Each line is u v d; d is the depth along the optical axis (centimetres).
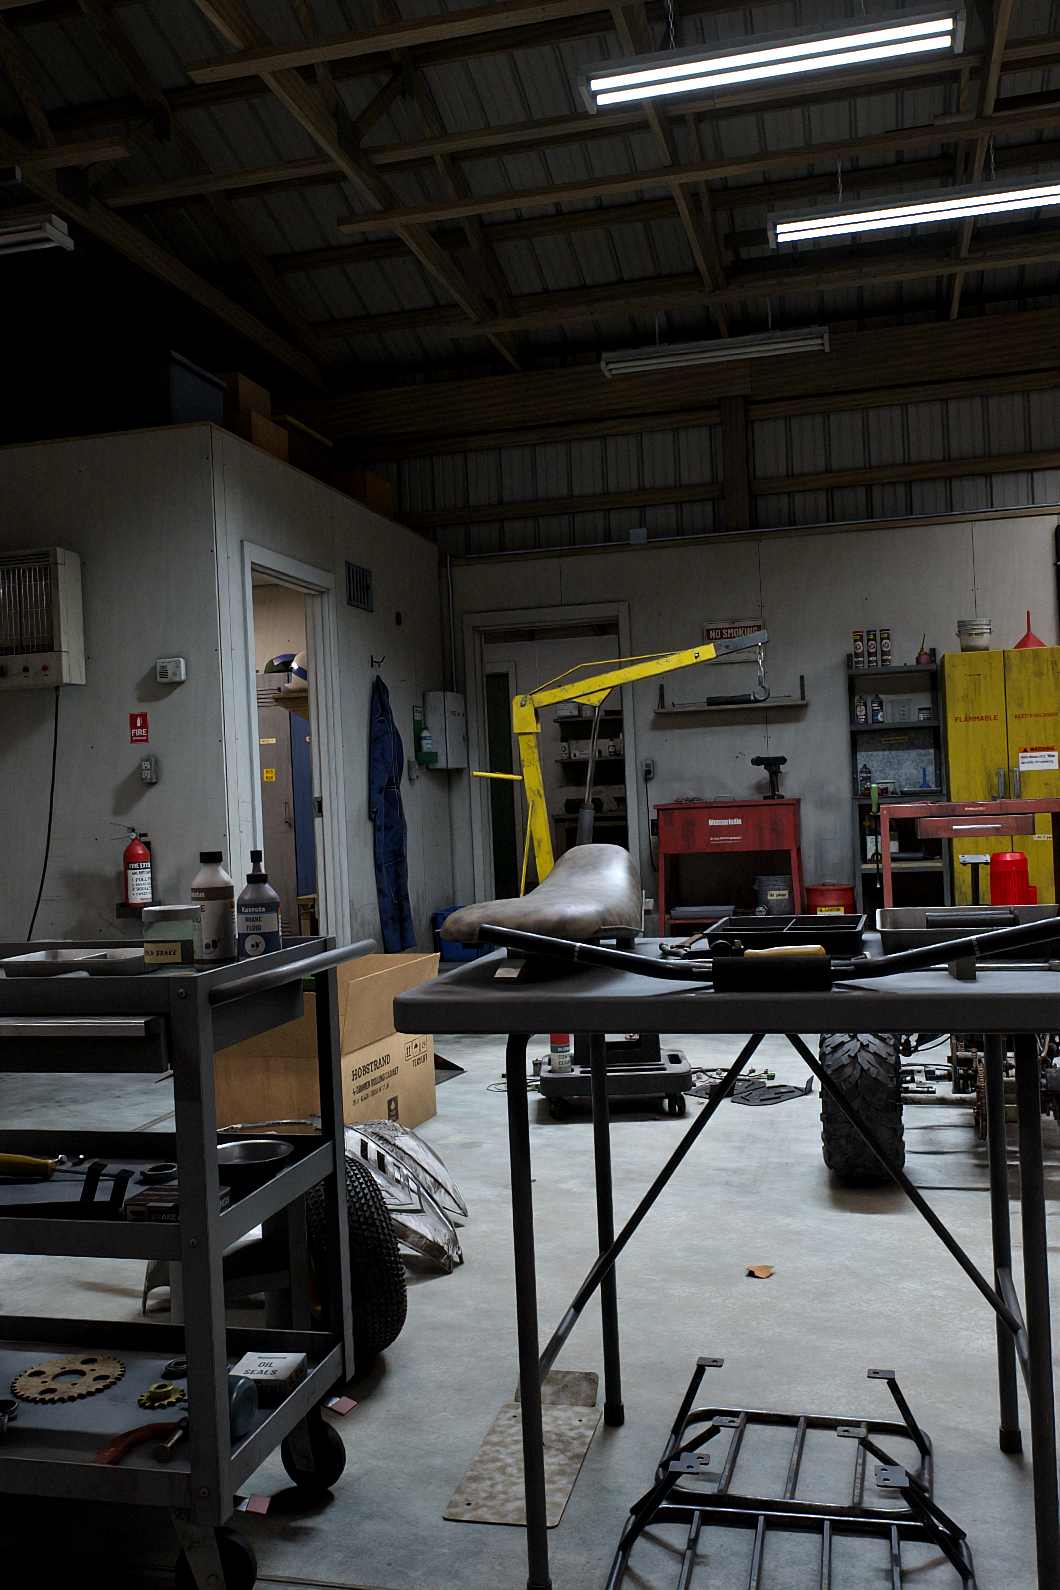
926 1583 167.3
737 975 155.6
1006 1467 194.5
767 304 840.1
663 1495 173.7
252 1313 266.7
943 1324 246.1
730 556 834.1
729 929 197.5
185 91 695.5
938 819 552.0
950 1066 462.8
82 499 591.5
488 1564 175.8
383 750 739.2
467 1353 242.8
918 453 825.3
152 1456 174.9
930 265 709.0
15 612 579.8
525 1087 165.8
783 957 155.6
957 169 700.0
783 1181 339.2
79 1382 197.3
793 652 825.6
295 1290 227.6
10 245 561.1
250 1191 188.7
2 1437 182.2
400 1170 301.4
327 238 800.4
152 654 584.2
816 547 821.7
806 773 824.4
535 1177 352.7
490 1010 160.9
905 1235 295.0
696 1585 169.1
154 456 583.1
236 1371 192.7
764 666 829.8
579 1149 378.4
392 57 645.8
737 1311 256.6
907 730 808.5
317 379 870.7
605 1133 212.9
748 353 740.1
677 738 843.0
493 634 1203.1
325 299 850.0
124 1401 191.6
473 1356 241.3
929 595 806.3
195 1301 161.1
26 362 922.9
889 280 720.9
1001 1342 199.0
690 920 796.4
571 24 647.1
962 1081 362.3
